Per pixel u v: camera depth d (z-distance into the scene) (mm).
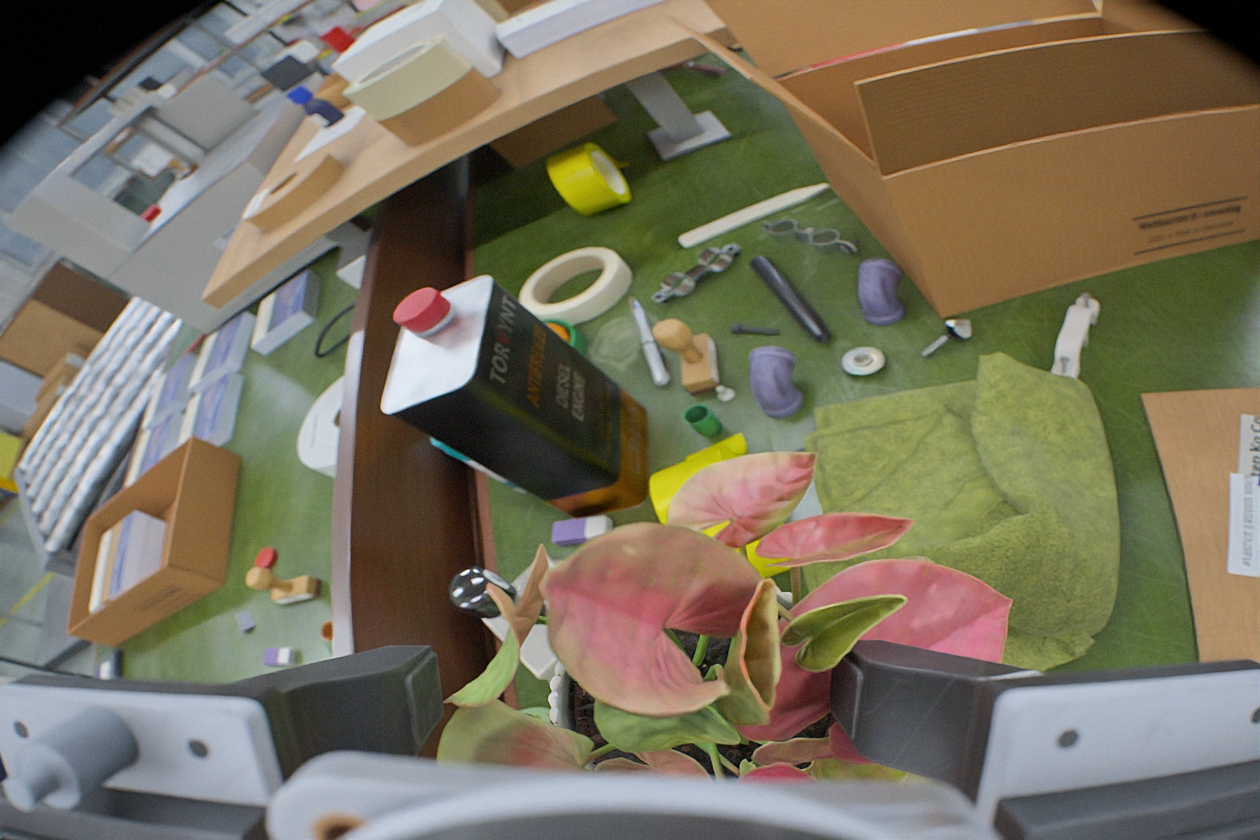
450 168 905
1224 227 385
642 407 563
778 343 539
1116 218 384
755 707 125
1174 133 298
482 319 389
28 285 5087
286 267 1012
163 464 829
